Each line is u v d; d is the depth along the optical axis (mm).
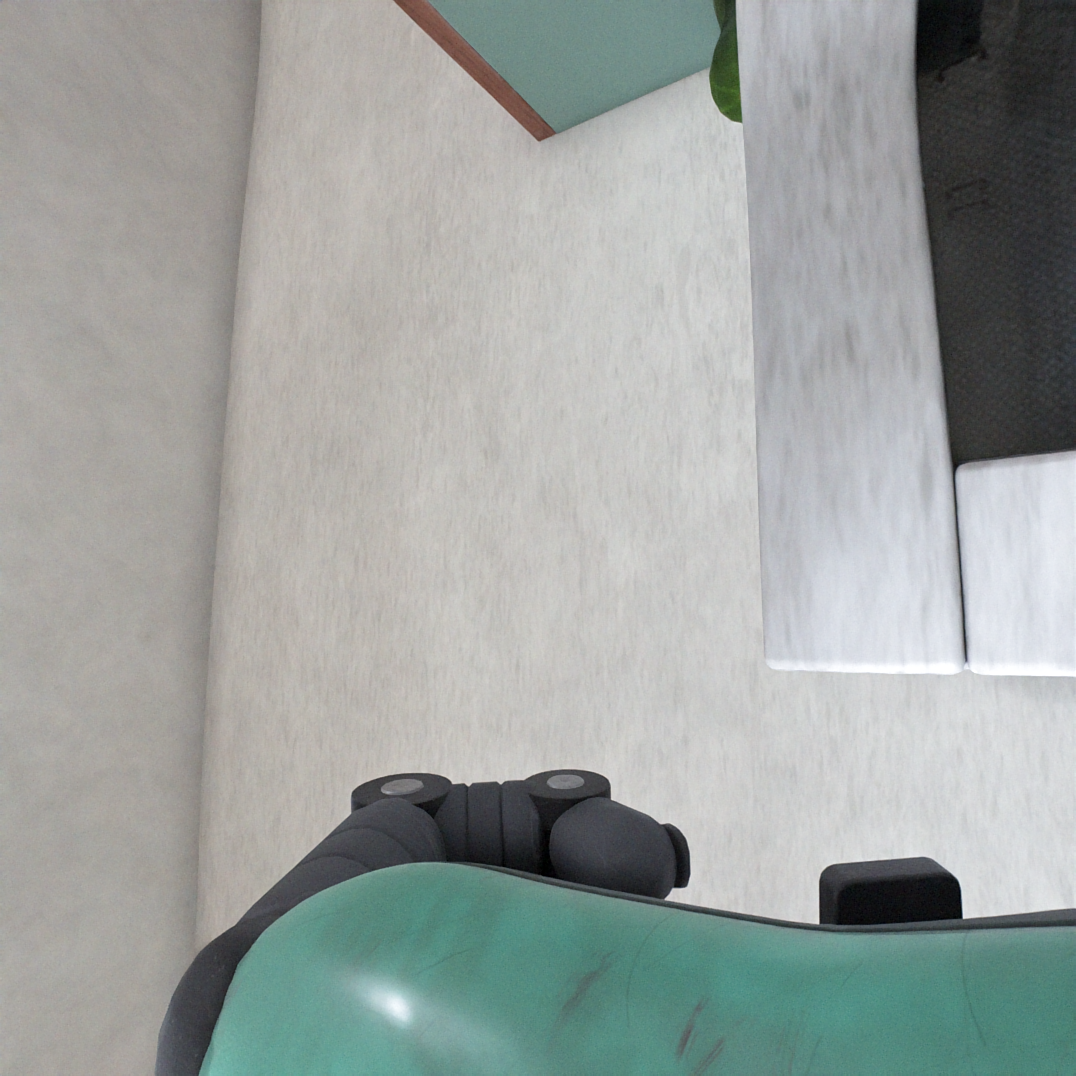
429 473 801
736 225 620
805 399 169
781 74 182
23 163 857
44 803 819
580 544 673
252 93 1129
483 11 593
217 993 85
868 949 60
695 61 644
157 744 937
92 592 883
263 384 1011
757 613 569
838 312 167
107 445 911
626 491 651
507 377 751
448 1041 63
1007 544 142
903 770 496
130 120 963
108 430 914
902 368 157
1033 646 137
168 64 1016
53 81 897
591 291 701
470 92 838
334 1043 68
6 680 797
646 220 674
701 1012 57
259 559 966
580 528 675
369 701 811
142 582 938
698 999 58
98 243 915
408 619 792
